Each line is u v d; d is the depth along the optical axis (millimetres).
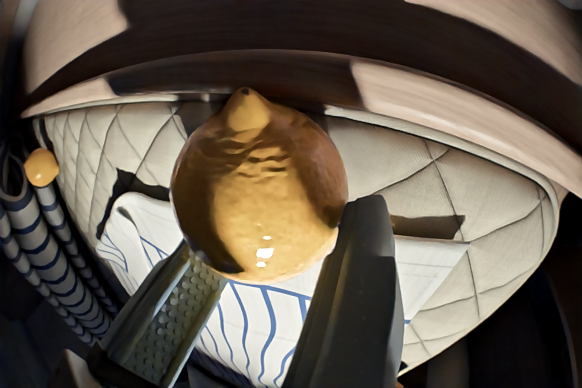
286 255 57
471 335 1111
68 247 327
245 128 50
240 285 165
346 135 94
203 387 568
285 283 143
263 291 158
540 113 54
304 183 53
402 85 51
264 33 83
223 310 205
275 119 53
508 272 89
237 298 179
